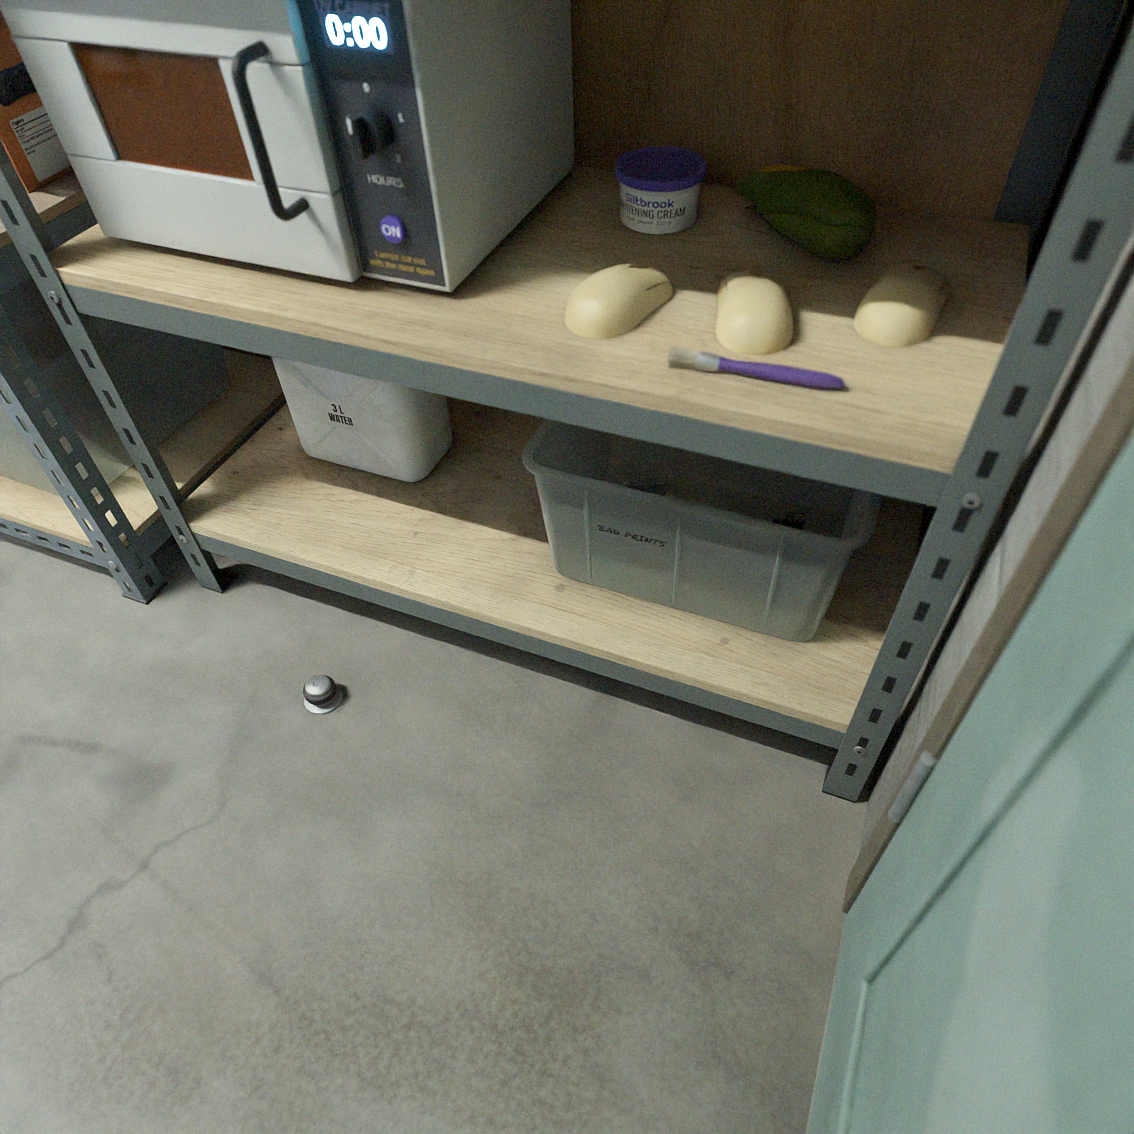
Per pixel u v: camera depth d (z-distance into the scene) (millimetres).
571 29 812
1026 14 672
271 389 1250
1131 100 379
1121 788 274
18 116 828
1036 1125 266
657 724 946
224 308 716
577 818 871
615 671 876
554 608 899
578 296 654
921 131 758
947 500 567
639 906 807
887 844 680
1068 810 314
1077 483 410
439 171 628
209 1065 725
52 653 1045
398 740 943
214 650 1040
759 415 582
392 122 605
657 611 891
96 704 990
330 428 1016
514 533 979
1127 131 388
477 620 911
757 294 633
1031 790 362
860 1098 519
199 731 959
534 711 963
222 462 1163
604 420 639
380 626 1058
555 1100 699
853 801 871
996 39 691
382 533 987
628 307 652
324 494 1038
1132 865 251
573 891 819
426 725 955
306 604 1087
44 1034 747
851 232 684
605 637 869
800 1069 709
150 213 741
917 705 732
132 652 1042
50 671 1026
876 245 745
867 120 769
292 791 903
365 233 684
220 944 795
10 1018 757
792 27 740
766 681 825
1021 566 475
